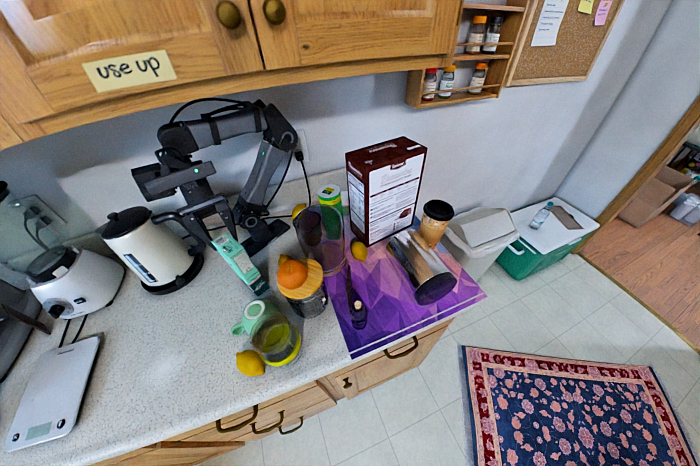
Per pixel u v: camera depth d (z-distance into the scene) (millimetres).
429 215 562
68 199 573
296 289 466
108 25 232
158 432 386
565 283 1578
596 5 748
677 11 857
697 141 1679
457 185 1211
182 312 566
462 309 550
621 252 1752
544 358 1231
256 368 437
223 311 565
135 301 591
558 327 1357
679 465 824
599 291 1514
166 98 317
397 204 642
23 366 459
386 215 647
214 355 489
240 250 480
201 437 583
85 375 437
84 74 248
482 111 931
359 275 628
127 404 418
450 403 1118
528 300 1501
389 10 337
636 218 1925
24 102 235
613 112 1269
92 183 575
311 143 755
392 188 586
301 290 464
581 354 1235
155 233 535
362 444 1018
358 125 774
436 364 1254
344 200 839
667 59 965
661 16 902
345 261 652
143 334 524
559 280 1598
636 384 1089
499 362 1234
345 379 693
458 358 1268
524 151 1232
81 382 427
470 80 810
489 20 682
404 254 553
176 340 514
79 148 513
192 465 860
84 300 525
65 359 459
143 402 421
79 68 242
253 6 274
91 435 376
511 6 600
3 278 599
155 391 436
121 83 271
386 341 499
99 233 501
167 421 399
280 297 590
